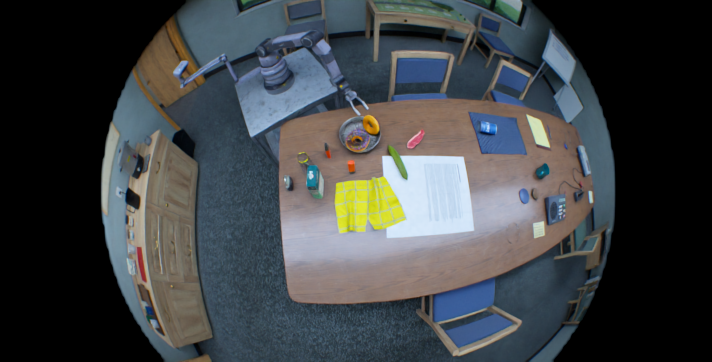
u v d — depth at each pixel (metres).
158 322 0.628
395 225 1.001
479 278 0.915
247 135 1.998
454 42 2.448
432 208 1.020
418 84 2.141
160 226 1.113
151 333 0.474
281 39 0.809
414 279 0.931
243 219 1.763
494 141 1.120
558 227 0.955
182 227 1.454
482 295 1.112
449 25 1.619
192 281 1.398
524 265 1.582
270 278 1.625
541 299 1.431
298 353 1.426
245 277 1.620
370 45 2.351
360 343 1.466
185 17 0.840
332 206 1.030
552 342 0.940
